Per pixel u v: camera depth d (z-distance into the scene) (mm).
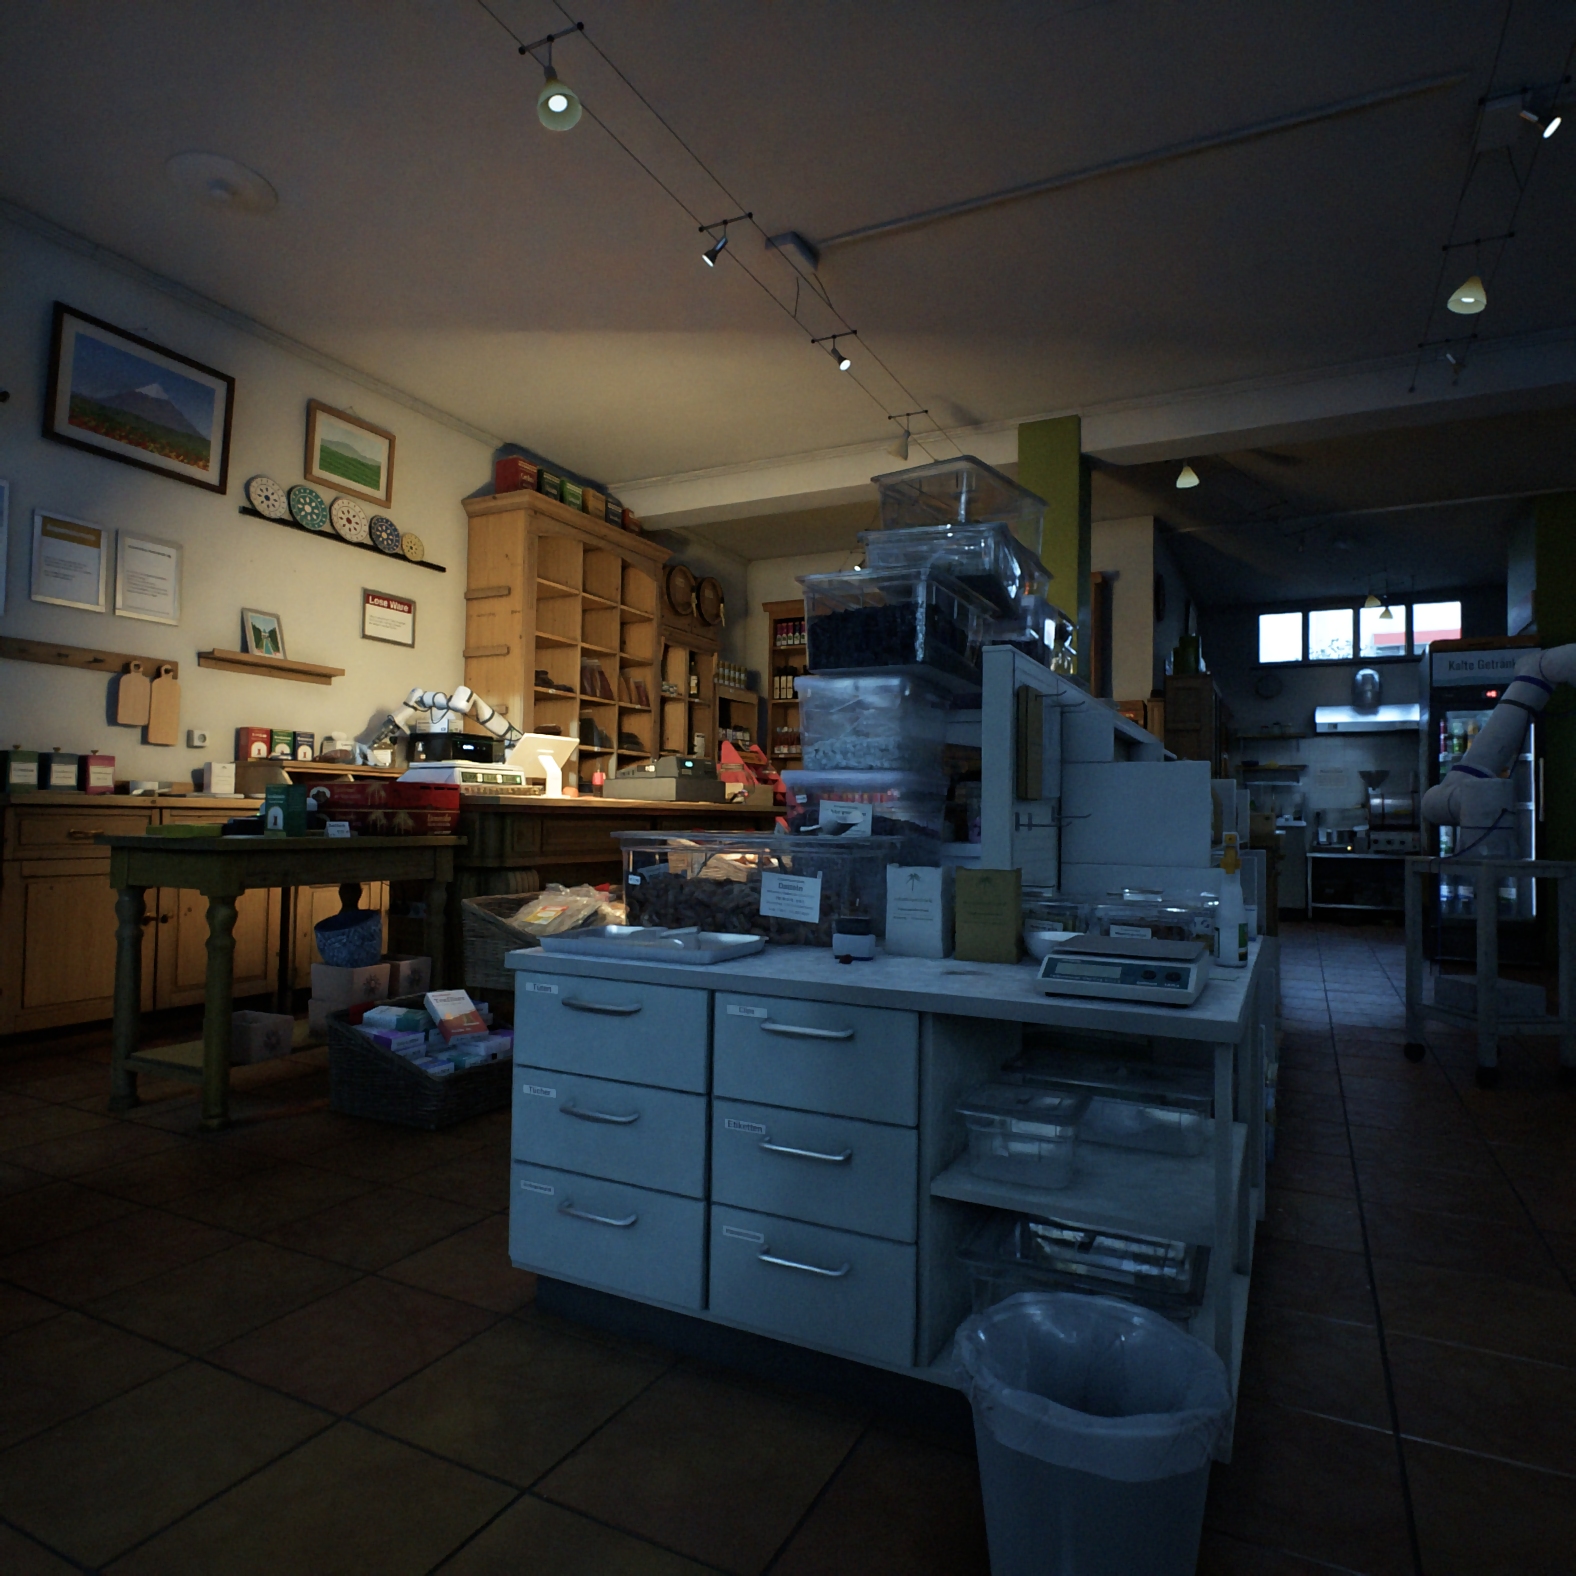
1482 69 2918
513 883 3513
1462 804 3601
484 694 5644
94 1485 1278
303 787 2980
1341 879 9371
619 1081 1639
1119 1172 1459
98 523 3978
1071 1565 1016
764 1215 1503
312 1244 2000
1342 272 3999
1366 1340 1688
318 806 3350
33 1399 1461
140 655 4122
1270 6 2706
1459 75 2921
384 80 3030
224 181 3509
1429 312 4298
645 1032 1606
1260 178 3426
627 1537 1200
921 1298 1409
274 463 4663
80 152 3384
